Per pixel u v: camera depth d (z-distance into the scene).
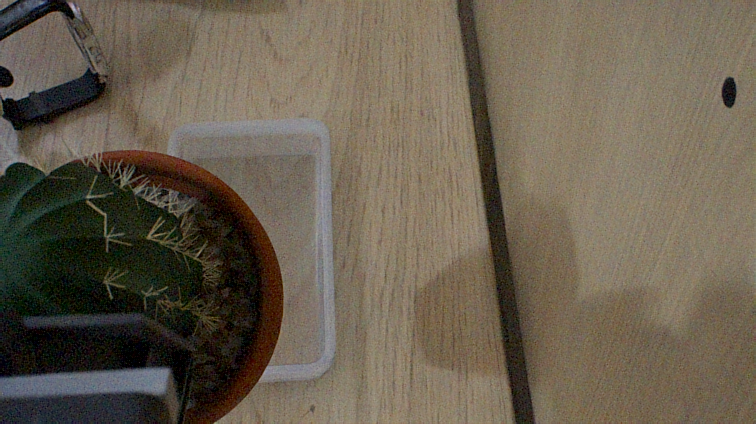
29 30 0.625
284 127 0.572
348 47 0.636
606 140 0.327
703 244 0.237
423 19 0.656
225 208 0.293
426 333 0.521
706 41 0.226
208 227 0.292
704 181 0.233
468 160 0.590
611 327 0.335
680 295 0.257
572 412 0.412
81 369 0.159
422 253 0.550
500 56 0.565
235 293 0.291
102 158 0.277
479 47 0.663
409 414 0.494
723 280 0.225
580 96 0.362
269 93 0.608
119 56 0.617
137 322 0.140
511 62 0.525
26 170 0.211
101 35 0.626
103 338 0.169
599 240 0.346
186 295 0.251
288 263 0.539
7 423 0.122
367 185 0.573
